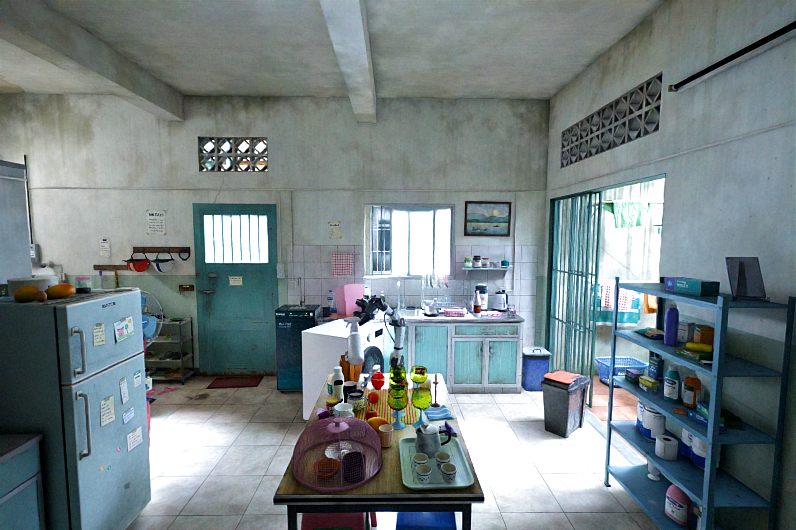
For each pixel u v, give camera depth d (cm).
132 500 229.6
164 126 454.4
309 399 361.4
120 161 457.1
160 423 361.7
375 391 246.8
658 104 274.2
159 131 454.8
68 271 467.4
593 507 252.8
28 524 180.7
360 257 470.7
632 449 320.9
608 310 467.9
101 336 204.0
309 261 470.1
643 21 289.3
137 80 370.4
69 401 186.4
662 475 263.7
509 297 478.0
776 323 188.9
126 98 379.6
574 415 345.7
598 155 351.0
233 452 314.1
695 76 229.9
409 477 159.9
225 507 251.3
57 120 451.9
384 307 248.9
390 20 290.5
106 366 208.1
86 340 194.5
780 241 187.1
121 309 219.4
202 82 411.7
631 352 487.6
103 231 463.9
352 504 154.7
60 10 280.6
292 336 422.4
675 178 255.9
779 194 187.7
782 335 186.1
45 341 183.7
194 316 474.6
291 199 462.9
